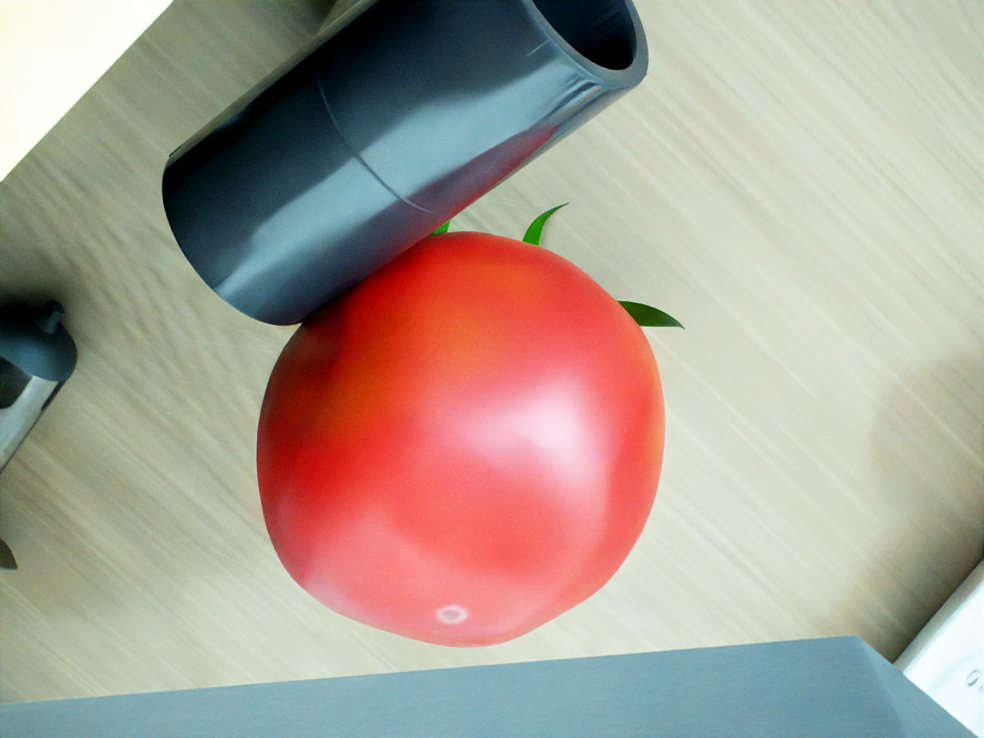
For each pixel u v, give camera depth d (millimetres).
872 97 332
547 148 302
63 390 396
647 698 82
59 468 406
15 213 376
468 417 306
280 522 321
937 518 372
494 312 313
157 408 394
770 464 373
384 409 306
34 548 419
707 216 349
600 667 85
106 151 366
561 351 312
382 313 313
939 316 350
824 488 374
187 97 357
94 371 392
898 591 382
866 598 385
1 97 125
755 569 386
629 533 321
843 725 78
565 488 310
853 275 349
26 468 408
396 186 300
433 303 313
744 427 370
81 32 124
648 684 83
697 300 358
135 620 424
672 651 86
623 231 354
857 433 366
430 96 291
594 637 402
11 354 372
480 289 315
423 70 291
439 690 84
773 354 361
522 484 309
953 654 372
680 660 85
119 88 358
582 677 84
